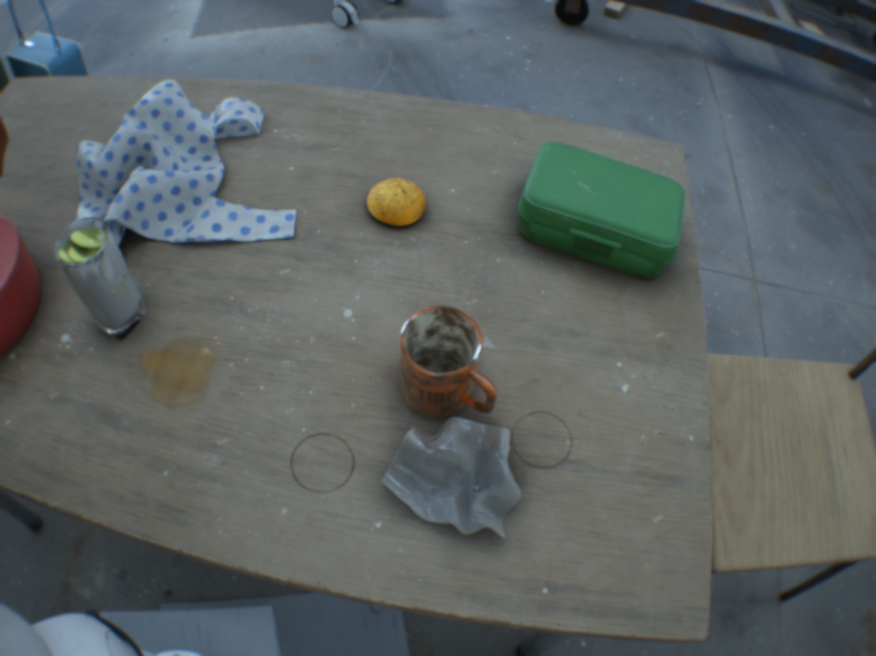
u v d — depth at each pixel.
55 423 0.656
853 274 1.842
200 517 0.611
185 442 0.657
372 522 0.621
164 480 0.630
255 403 0.689
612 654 1.201
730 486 0.954
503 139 0.952
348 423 0.681
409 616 1.244
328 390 0.702
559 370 0.729
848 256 1.887
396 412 0.691
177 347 0.723
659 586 0.589
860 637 1.182
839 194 2.070
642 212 0.775
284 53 2.347
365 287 0.783
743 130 2.227
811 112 2.372
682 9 2.354
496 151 0.935
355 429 0.678
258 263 0.798
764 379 1.071
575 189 0.790
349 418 0.685
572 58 2.406
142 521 0.602
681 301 0.793
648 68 2.413
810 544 0.892
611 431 0.687
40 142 0.936
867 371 1.625
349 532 0.614
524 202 0.789
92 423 0.660
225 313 0.753
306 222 0.839
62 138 0.940
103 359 0.708
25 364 0.696
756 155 2.145
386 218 0.826
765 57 2.603
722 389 1.057
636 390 0.717
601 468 0.662
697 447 0.678
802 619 1.224
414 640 1.214
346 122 0.960
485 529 0.622
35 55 2.070
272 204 0.856
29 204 0.852
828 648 1.176
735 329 1.689
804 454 0.986
